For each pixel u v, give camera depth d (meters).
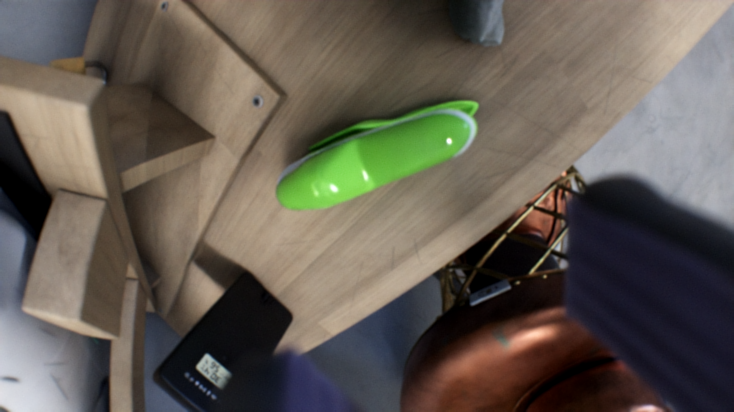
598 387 0.179
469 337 0.240
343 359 0.575
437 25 0.131
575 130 0.137
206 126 0.166
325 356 0.548
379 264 0.197
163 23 0.139
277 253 0.212
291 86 0.158
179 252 0.225
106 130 0.068
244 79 0.149
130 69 0.171
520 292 0.246
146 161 0.114
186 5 0.133
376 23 0.136
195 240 0.212
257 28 0.146
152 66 0.154
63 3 0.119
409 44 0.138
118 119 0.120
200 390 0.134
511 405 0.252
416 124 0.094
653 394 0.151
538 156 0.148
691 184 0.835
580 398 0.182
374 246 0.192
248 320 0.197
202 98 0.158
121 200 0.104
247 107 0.156
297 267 0.213
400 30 0.135
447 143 0.092
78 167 0.065
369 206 0.181
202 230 0.207
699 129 0.737
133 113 0.132
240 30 0.147
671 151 0.817
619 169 0.913
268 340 0.200
